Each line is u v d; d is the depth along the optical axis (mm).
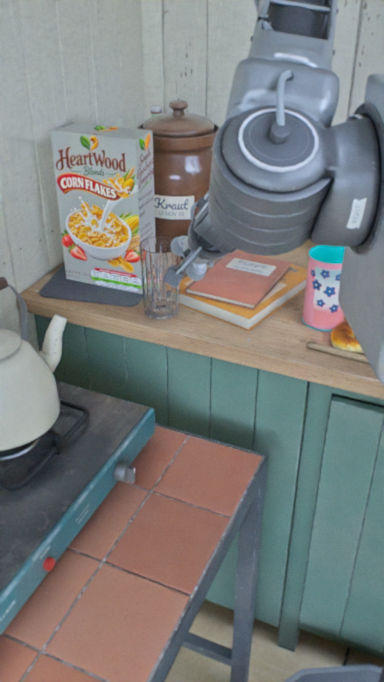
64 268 1449
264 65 566
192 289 1286
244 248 581
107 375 1398
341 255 1191
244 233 562
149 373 1345
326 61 587
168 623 871
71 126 1258
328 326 1225
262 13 624
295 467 1307
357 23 1395
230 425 1324
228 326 1243
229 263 1388
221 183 532
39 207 1366
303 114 541
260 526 1238
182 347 1231
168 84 1636
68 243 1354
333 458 1254
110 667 818
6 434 964
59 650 837
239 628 1383
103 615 881
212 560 961
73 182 1275
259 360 1173
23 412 966
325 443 1244
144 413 1133
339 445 1232
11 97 1211
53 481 989
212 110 1622
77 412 1132
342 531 1337
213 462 1139
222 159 528
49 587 919
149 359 1326
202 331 1227
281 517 1393
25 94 1246
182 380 1317
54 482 987
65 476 998
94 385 1430
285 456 1304
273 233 553
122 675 809
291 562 1473
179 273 923
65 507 944
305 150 516
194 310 1294
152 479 1103
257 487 1133
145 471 1119
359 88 1457
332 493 1298
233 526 1027
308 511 1374
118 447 1061
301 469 1325
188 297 1294
